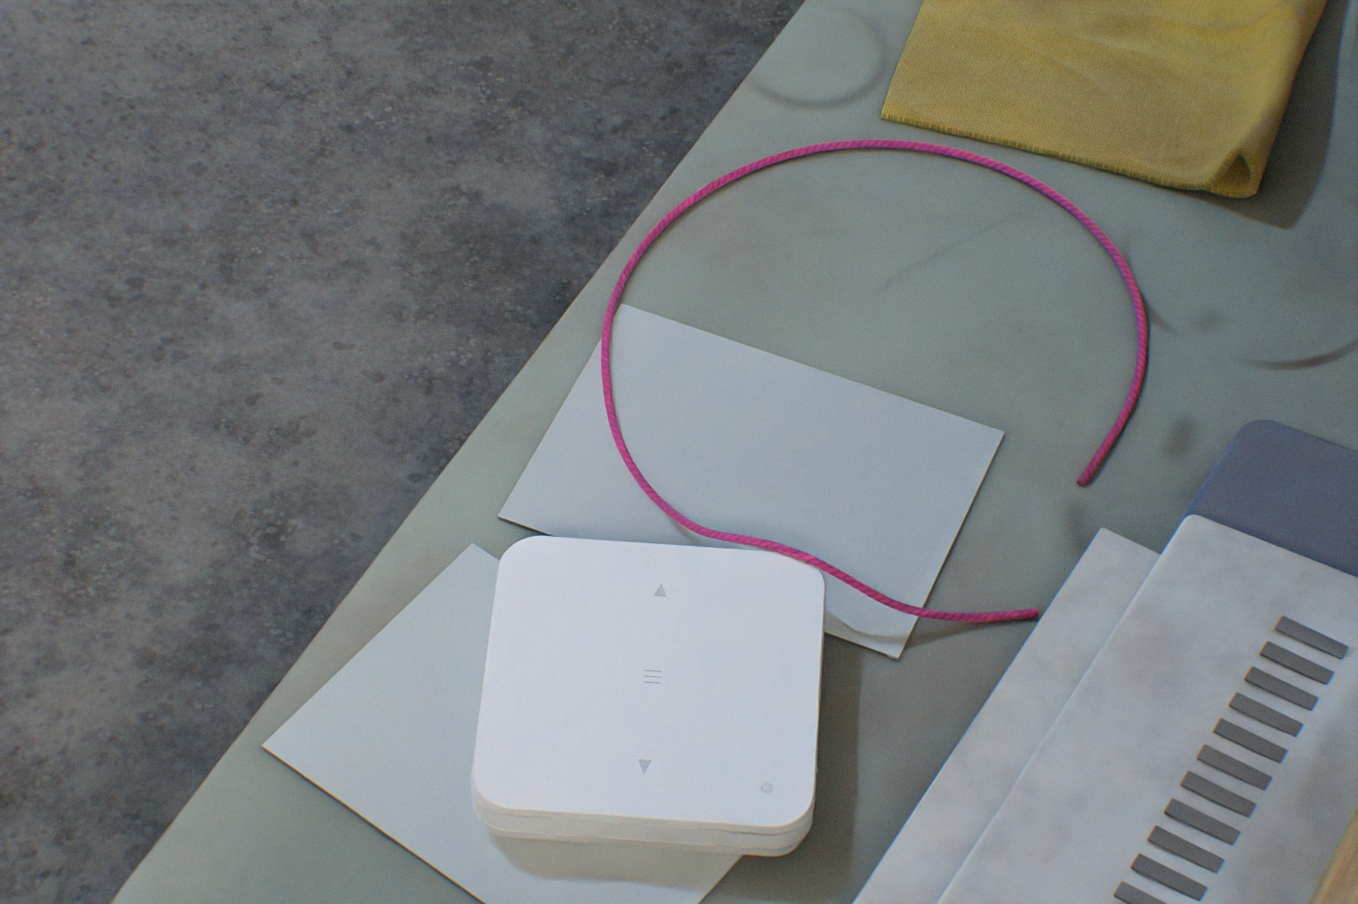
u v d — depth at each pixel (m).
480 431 1.245
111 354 2.232
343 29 2.428
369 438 2.192
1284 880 1.061
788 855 1.134
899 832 1.106
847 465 1.237
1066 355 1.275
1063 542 1.219
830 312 1.286
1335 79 1.371
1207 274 1.302
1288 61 1.338
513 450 1.240
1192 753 1.090
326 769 1.148
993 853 1.069
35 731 2.044
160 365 2.227
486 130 2.368
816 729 1.138
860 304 1.288
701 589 1.173
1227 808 1.075
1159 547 1.219
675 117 2.381
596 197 2.331
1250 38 1.369
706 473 1.233
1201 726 1.097
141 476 2.168
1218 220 1.320
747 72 2.411
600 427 1.245
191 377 2.221
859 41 1.378
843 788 1.151
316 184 2.332
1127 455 1.245
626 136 2.368
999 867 1.066
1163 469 1.242
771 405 1.254
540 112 2.381
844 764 1.157
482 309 2.264
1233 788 1.080
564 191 2.334
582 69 2.408
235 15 2.434
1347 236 1.317
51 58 2.402
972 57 1.368
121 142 2.352
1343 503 1.153
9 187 2.323
